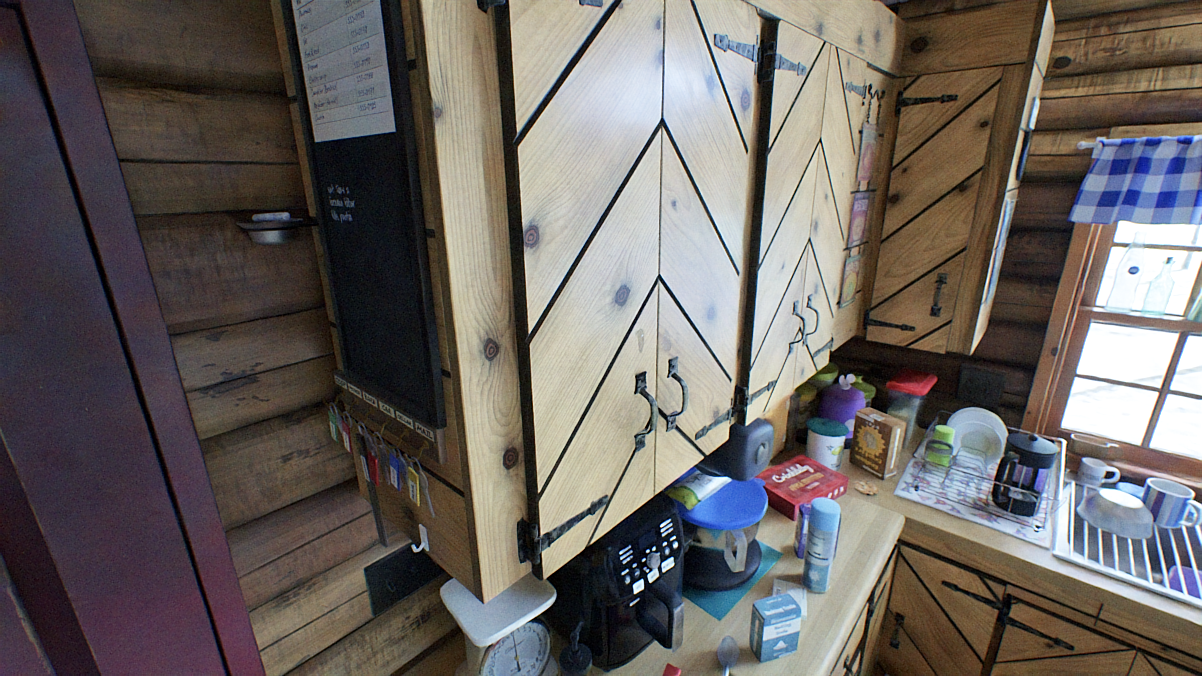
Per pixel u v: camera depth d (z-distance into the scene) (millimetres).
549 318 610
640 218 701
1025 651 1361
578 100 577
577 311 644
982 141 1364
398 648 1012
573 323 642
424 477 616
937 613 1491
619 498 799
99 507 621
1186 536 1365
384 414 694
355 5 502
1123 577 1232
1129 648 1214
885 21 1296
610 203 656
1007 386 1773
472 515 617
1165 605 1167
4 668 592
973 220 1436
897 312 1599
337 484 871
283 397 765
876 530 1424
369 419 769
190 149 628
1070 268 1577
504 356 599
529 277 574
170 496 673
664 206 737
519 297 581
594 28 578
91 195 563
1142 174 1414
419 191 511
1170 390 1537
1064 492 1575
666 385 837
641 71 645
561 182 582
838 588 1227
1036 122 1579
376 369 675
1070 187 1559
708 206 826
